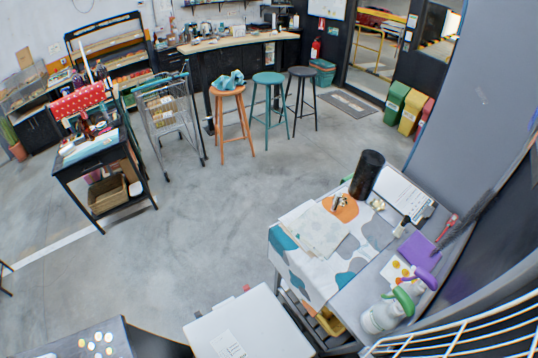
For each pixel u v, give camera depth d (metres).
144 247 1.571
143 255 1.522
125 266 1.442
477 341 0.182
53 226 1.620
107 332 0.466
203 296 1.340
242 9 3.488
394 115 2.753
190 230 1.705
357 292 0.632
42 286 1.190
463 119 0.689
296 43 3.980
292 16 3.881
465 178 0.763
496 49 0.461
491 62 0.500
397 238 0.766
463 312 0.238
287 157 2.353
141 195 1.691
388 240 0.760
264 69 4.033
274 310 0.922
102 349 0.427
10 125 2.021
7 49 1.536
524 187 0.381
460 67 0.615
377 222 0.820
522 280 0.149
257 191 2.011
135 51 2.956
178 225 1.734
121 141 1.300
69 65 2.362
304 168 2.234
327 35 3.436
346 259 0.715
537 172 0.189
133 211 1.814
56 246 1.475
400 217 0.835
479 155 0.675
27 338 0.849
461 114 0.689
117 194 1.527
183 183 2.072
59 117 1.230
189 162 2.290
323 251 0.731
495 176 0.634
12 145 2.170
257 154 2.385
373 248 0.740
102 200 1.465
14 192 1.899
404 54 2.481
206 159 2.316
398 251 0.724
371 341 0.519
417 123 2.658
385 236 0.773
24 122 2.074
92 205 1.427
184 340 1.125
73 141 1.334
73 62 2.423
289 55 4.080
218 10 3.281
